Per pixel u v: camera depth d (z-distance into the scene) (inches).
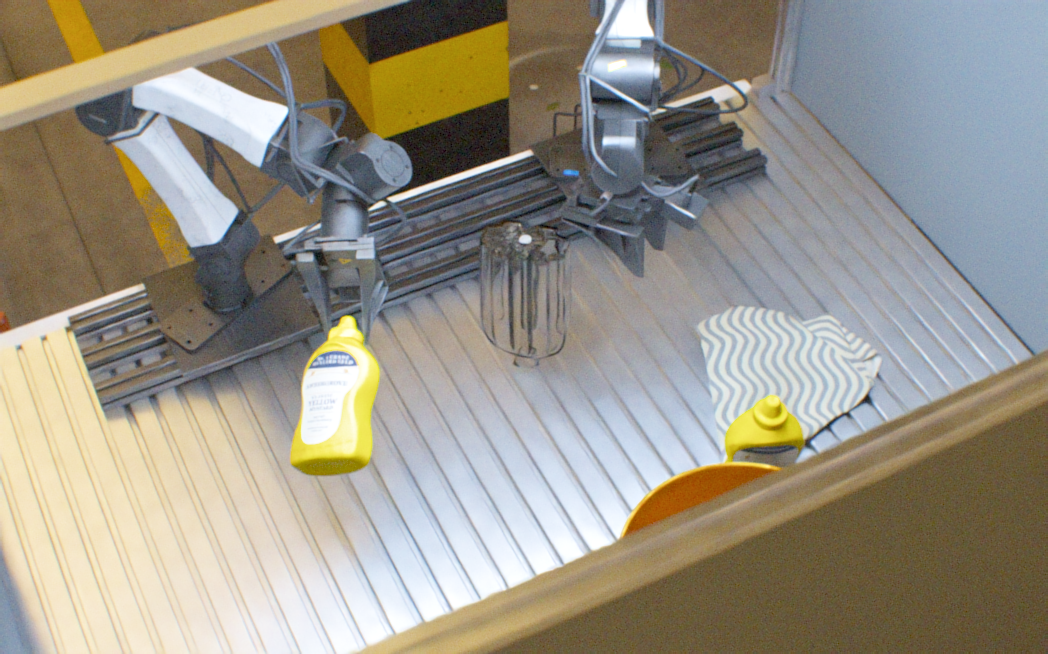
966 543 42.86
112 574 70.14
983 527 42.59
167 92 67.21
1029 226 74.97
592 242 84.19
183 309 78.84
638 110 64.80
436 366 78.41
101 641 67.73
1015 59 71.16
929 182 82.14
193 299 79.30
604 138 63.39
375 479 74.28
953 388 76.94
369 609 68.85
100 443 75.31
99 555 70.85
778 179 87.43
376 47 111.11
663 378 78.28
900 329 79.78
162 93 67.33
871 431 37.55
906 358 78.32
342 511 72.47
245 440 75.36
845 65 85.83
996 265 78.93
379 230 84.37
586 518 72.04
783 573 38.06
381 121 116.75
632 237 67.64
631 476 73.63
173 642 67.71
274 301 79.65
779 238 84.24
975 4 72.48
